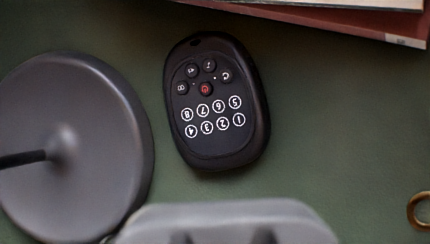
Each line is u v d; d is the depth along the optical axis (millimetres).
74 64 435
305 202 404
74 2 446
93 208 444
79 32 446
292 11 366
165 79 413
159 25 426
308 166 401
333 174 397
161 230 128
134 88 436
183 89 406
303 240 129
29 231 458
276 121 406
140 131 425
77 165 447
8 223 479
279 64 402
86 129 443
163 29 426
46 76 447
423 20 343
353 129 390
